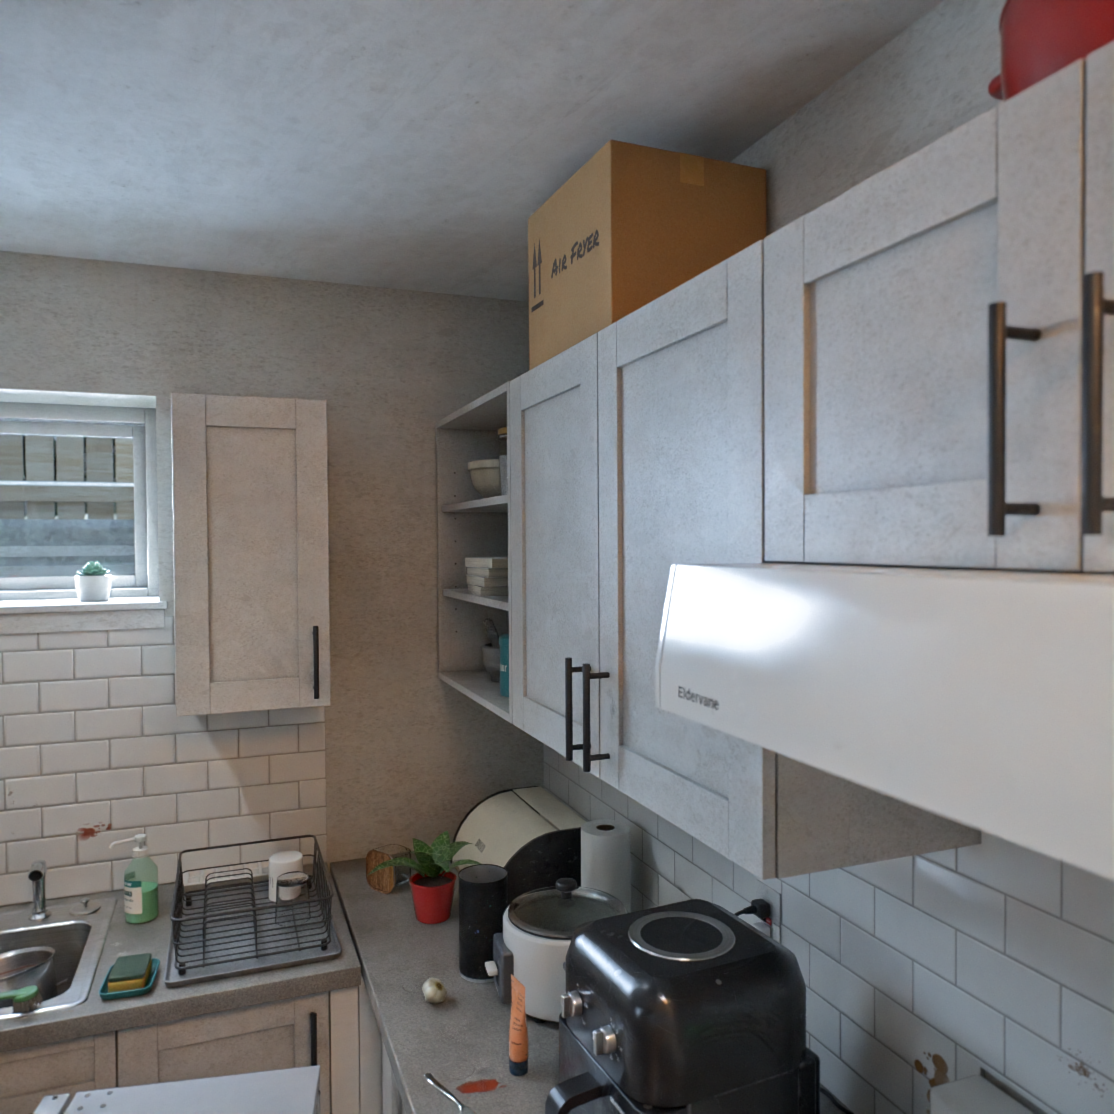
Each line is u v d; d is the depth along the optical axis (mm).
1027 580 520
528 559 1720
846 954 1321
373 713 2392
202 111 1403
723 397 1044
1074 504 607
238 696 1953
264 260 2146
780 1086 1128
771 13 1153
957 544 704
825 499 858
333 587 2348
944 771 545
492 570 2068
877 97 1244
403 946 1860
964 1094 1037
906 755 575
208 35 1194
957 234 710
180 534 1904
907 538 756
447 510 2352
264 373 2275
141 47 1221
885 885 1240
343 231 1950
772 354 937
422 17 1156
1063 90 610
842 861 1005
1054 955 988
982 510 681
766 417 949
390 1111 1743
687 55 1251
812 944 1397
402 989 1681
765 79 1318
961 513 700
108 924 1970
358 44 1218
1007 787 501
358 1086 1817
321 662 2016
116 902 2096
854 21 1172
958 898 1116
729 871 1626
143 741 2182
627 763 1290
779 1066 1125
